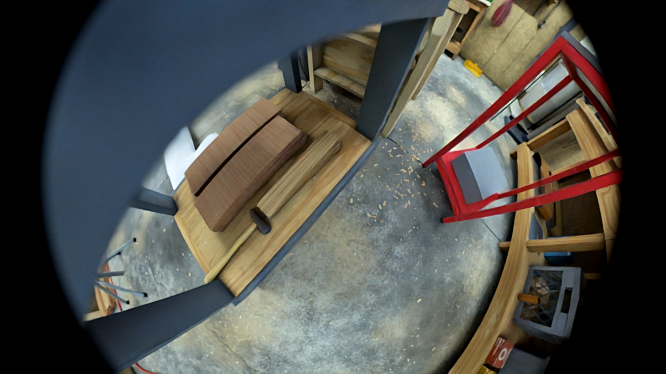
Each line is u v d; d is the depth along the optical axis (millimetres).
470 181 493
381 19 65
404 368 369
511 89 213
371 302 520
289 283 545
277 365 381
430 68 678
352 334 463
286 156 490
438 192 702
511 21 578
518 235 463
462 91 1081
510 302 299
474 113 972
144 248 509
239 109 873
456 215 537
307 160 461
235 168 428
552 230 357
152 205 318
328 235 624
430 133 838
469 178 497
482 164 490
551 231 365
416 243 612
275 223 446
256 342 423
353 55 594
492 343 236
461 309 469
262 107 518
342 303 520
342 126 580
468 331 409
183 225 419
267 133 474
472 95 1083
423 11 90
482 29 942
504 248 538
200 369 291
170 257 523
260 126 486
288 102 625
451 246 600
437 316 472
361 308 511
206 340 382
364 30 455
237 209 433
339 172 512
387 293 534
